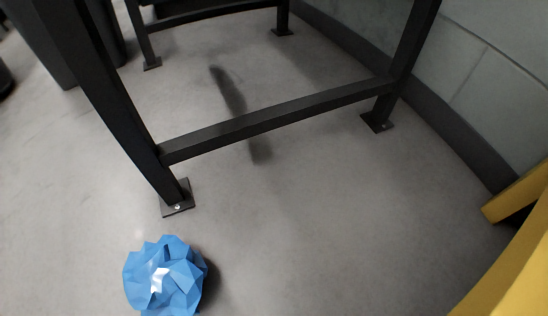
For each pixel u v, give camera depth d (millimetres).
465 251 307
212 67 617
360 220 354
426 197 373
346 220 355
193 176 406
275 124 330
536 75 240
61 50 138
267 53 660
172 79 589
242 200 379
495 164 347
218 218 359
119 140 229
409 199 373
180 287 237
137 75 611
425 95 465
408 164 418
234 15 859
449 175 400
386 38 517
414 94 494
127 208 365
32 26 410
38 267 287
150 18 900
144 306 220
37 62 748
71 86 588
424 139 458
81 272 292
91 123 495
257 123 313
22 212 346
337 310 274
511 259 106
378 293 284
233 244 334
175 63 639
